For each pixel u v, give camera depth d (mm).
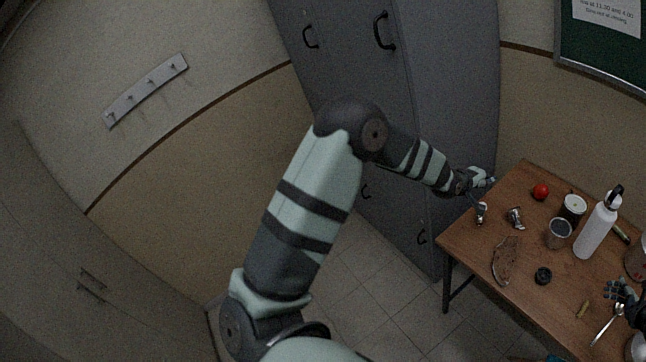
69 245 622
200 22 797
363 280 1601
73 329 442
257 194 1497
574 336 471
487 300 1300
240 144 1271
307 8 711
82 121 642
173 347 1019
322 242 291
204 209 1325
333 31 701
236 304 280
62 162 631
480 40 632
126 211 1009
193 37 821
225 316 282
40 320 288
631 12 234
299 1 711
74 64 470
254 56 1054
